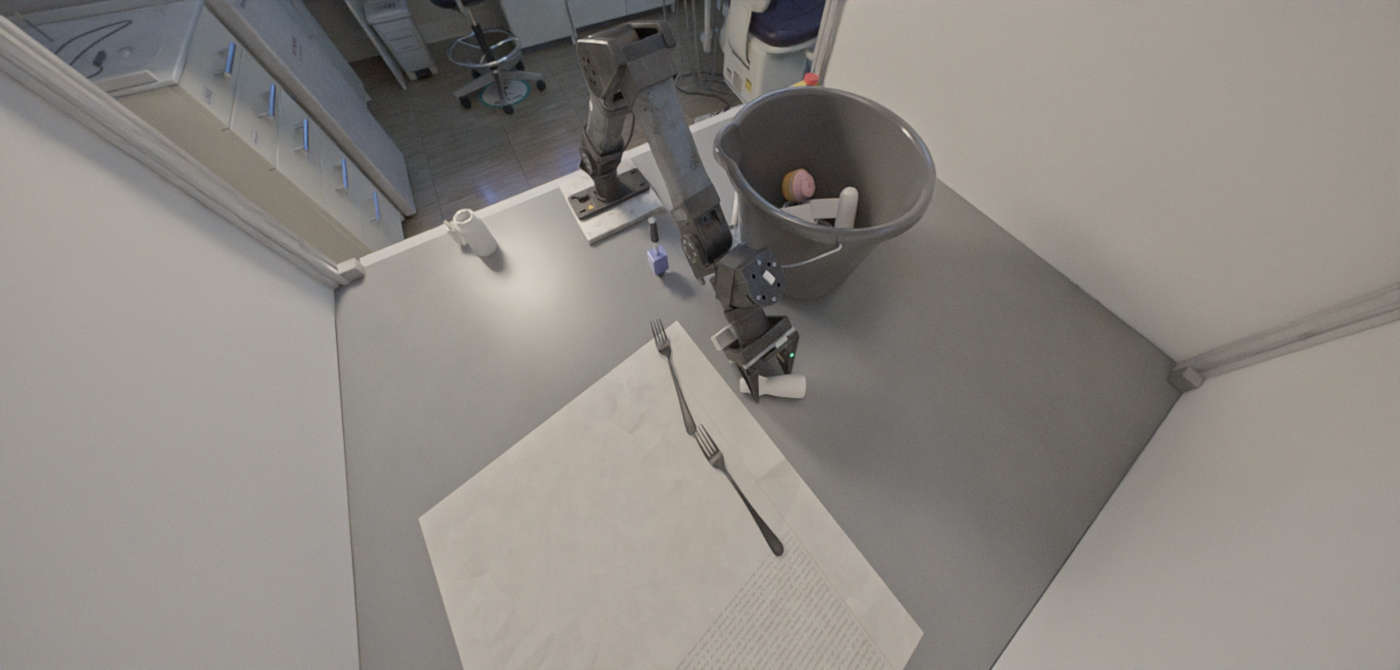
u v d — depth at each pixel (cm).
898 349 64.6
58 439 28.4
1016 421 58.6
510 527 49.2
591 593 45.9
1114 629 37.0
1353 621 25.8
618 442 55.2
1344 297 47.8
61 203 35.3
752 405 58.7
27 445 26.9
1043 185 71.0
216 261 48.1
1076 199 67.5
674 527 49.8
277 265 57.7
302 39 135.2
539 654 42.8
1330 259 47.6
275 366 49.2
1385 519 29.2
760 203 48.0
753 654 43.3
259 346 48.3
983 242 78.3
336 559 45.0
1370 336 44.7
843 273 59.4
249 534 37.6
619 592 46.0
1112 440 57.4
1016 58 66.5
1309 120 44.9
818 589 46.7
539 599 45.4
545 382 59.8
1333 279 48.0
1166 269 61.1
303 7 179.0
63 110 39.0
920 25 78.0
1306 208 47.5
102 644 26.0
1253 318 55.2
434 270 70.6
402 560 47.1
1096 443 57.1
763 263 43.2
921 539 49.8
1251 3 44.9
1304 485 35.7
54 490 27.1
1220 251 55.3
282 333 52.7
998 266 75.0
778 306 68.6
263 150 93.5
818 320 67.2
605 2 260.1
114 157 41.9
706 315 67.1
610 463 53.7
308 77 126.2
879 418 58.2
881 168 63.3
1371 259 45.1
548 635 43.7
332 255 116.9
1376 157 42.3
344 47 235.2
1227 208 53.0
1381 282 45.2
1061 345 65.9
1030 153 70.6
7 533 24.5
